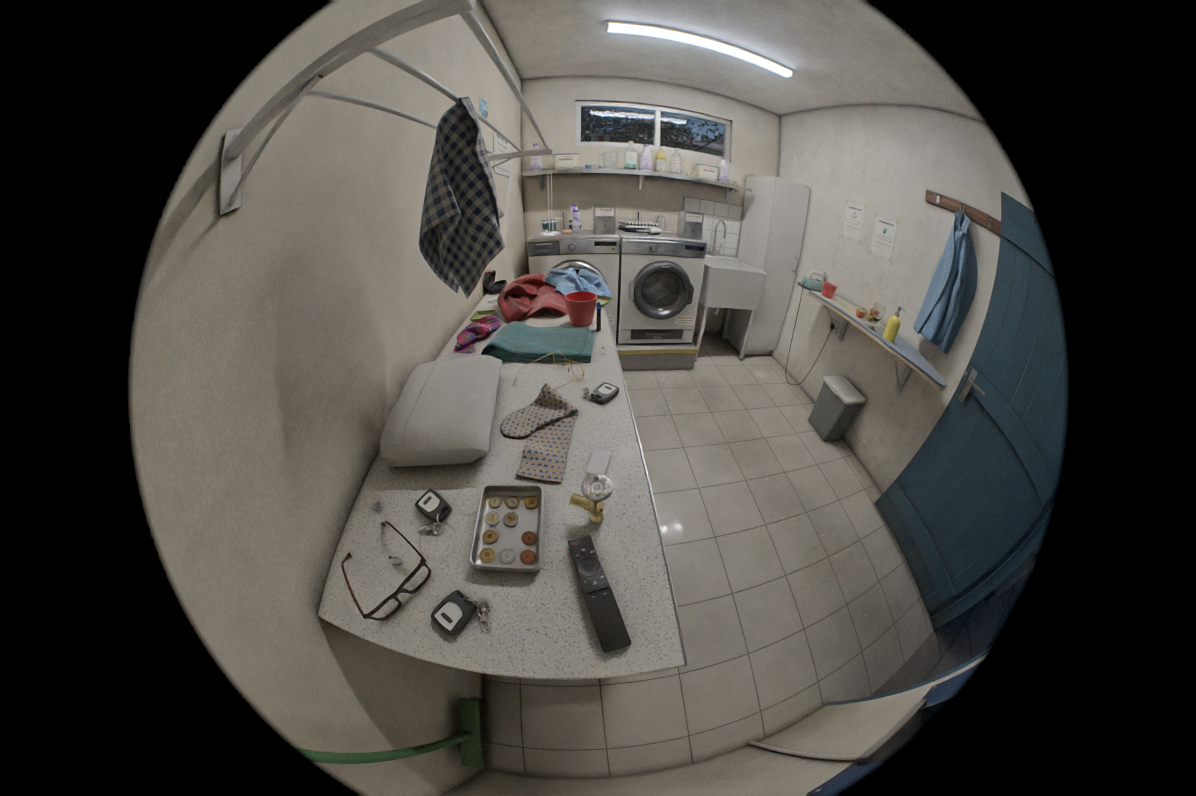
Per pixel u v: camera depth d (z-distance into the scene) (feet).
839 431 5.275
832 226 4.926
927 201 1.918
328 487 1.070
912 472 2.981
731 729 1.457
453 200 1.087
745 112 5.123
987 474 1.196
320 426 1.077
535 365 2.485
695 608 3.048
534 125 1.699
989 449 1.239
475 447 1.486
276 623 0.346
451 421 1.518
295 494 0.806
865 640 1.828
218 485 0.330
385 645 0.675
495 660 0.755
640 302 6.649
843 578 2.876
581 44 2.938
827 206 4.860
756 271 7.025
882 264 3.718
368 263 1.450
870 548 3.130
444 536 1.204
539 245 5.790
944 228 1.791
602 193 6.845
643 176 6.257
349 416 1.344
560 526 1.309
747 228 7.151
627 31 2.266
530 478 1.541
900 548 2.862
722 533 3.978
